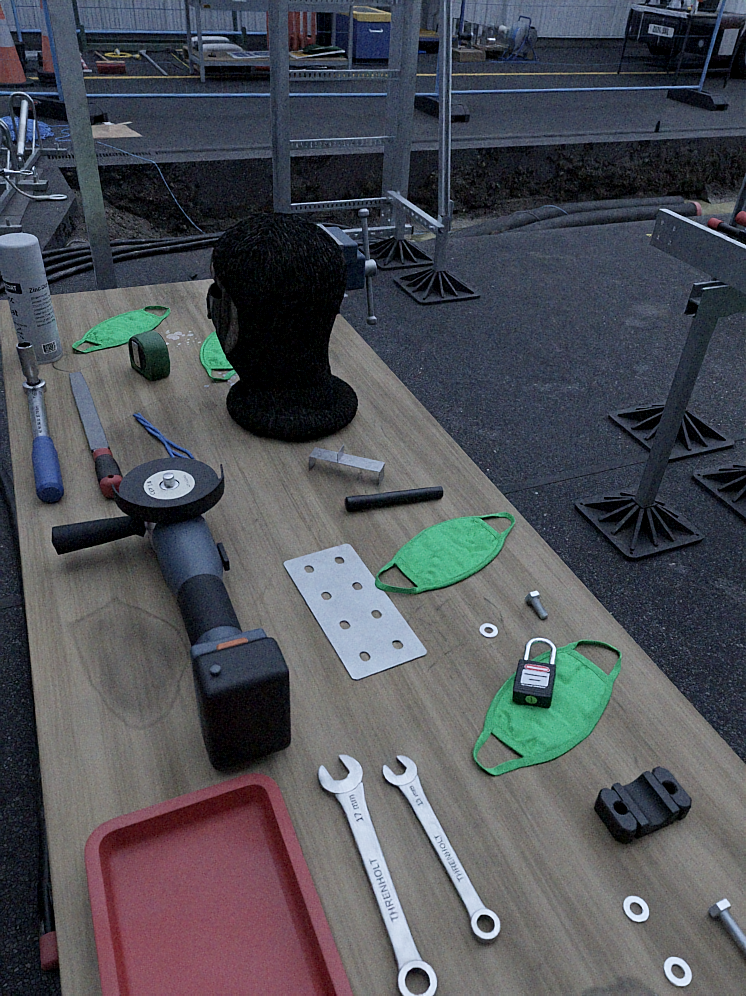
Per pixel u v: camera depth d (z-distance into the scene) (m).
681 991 0.574
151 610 0.853
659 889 0.635
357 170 6.191
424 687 0.789
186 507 0.856
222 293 1.068
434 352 3.368
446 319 3.654
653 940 0.602
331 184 6.173
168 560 0.829
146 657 0.800
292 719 0.748
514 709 0.761
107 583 0.883
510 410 3.001
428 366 3.259
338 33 9.954
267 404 1.138
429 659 0.819
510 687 0.791
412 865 0.639
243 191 5.929
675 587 2.236
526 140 6.820
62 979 0.558
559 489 2.595
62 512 0.980
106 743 0.716
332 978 0.541
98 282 1.753
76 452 1.088
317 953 0.565
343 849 0.647
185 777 0.692
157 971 0.562
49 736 0.718
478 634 0.851
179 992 0.552
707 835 0.675
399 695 0.779
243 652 0.657
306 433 1.129
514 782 0.707
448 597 0.896
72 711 0.742
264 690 0.644
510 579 0.926
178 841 0.641
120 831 0.622
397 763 0.716
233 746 0.672
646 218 6.739
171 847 0.636
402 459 1.119
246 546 0.947
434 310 3.731
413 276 3.951
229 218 5.978
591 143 6.904
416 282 3.906
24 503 0.990
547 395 3.114
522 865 0.645
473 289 3.930
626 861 0.652
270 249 1.020
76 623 0.832
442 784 0.701
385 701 0.772
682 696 0.798
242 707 0.645
